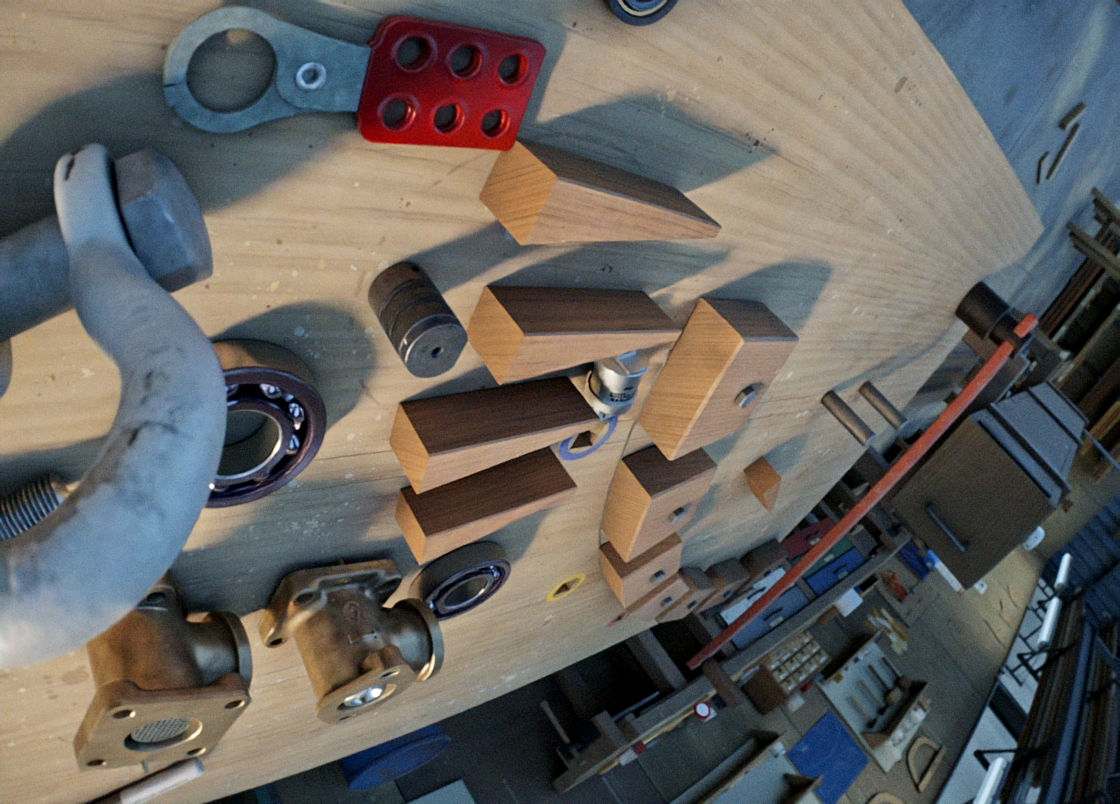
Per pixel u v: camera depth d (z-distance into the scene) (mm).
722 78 250
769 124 288
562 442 401
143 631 252
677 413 400
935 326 738
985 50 1816
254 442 245
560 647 790
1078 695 3328
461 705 747
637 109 239
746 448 623
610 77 221
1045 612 6417
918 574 5421
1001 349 705
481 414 302
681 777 2877
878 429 963
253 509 280
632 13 196
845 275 465
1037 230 745
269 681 416
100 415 195
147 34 125
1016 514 1054
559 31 195
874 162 368
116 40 121
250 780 555
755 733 3225
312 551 333
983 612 5537
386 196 207
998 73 1984
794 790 3043
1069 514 7247
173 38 130
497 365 264
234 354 205
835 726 3561
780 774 3097
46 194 135
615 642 962
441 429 285
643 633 2596
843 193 375
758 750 3170
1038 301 6124
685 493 481
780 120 290
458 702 728
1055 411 1896
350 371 257
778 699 3309
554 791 2559
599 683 3120
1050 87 2351
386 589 374
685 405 393
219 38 137
